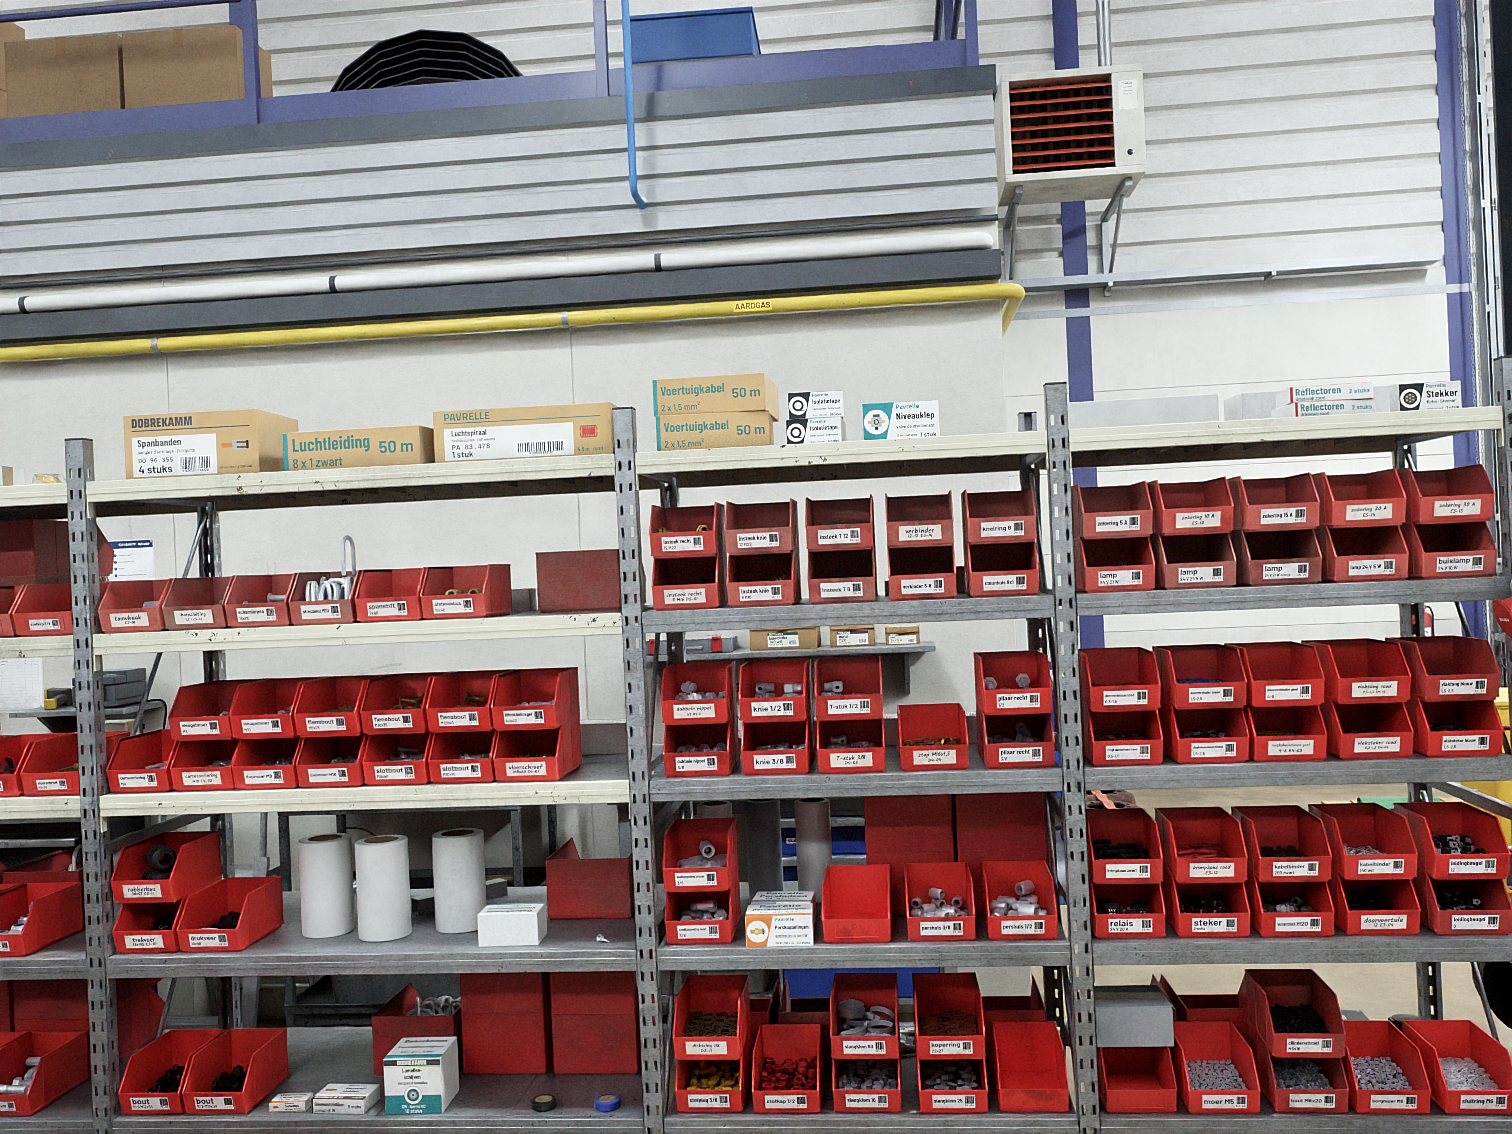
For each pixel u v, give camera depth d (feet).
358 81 20.911
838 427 9.704
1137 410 10.543
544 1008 10.719
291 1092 10.555
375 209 16.354
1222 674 9.933
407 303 16.213
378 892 10.264
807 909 9.782
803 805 10.873
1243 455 11.154
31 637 10.224
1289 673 10.011
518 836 14.558
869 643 15.317
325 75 34.306
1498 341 31.133
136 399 16.838
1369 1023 9.961
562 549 16.270
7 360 16.773
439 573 10.377
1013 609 9.444
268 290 16.394
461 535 16.402
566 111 16.199
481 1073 10.741
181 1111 10.194
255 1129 10.038
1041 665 9.929
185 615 10.171
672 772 9.806
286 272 16.629
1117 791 23.349
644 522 16.163
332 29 34.284
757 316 16.014
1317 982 9.847
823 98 15.873
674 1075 14.215
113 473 16.872
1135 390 32.198
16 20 17.186
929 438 9.507
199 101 20.778
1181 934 9.418
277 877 10.875
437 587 10.315
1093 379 32.301
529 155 16.162
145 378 16.825
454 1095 10.303
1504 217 9.672
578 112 16.184
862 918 10.207
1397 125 31.666
